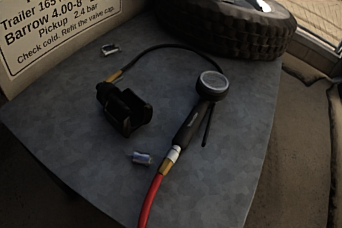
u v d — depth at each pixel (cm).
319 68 205.1
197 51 63.4
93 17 56.5
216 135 44.3
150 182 35.7
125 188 34.3
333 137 139.2
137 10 75.5
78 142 38.5
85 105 44.7
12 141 100.4
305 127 141.1
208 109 48.9
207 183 37.0
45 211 81.1
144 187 34.9
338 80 179.2
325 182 111.1
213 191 36.1
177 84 53.1
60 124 40.5
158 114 45.9
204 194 35.5
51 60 49.9
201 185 36.6
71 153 36.8
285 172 113.5
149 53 60.6
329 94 179.0
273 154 121.2
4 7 29.1
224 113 48.8
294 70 193.7
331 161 123.0
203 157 40.4
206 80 46.3
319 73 203.3
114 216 30.8
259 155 42.4
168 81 53.4
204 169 38.8
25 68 42.6
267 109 52.1
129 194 33.7
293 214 96.1
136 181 35.4
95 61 55.3
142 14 79.2
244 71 61.7
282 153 122.5
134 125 42.4
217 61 62.8
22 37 37.5
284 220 93.7
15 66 39.3
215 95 44.2
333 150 129.9
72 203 86.9
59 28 46.8
